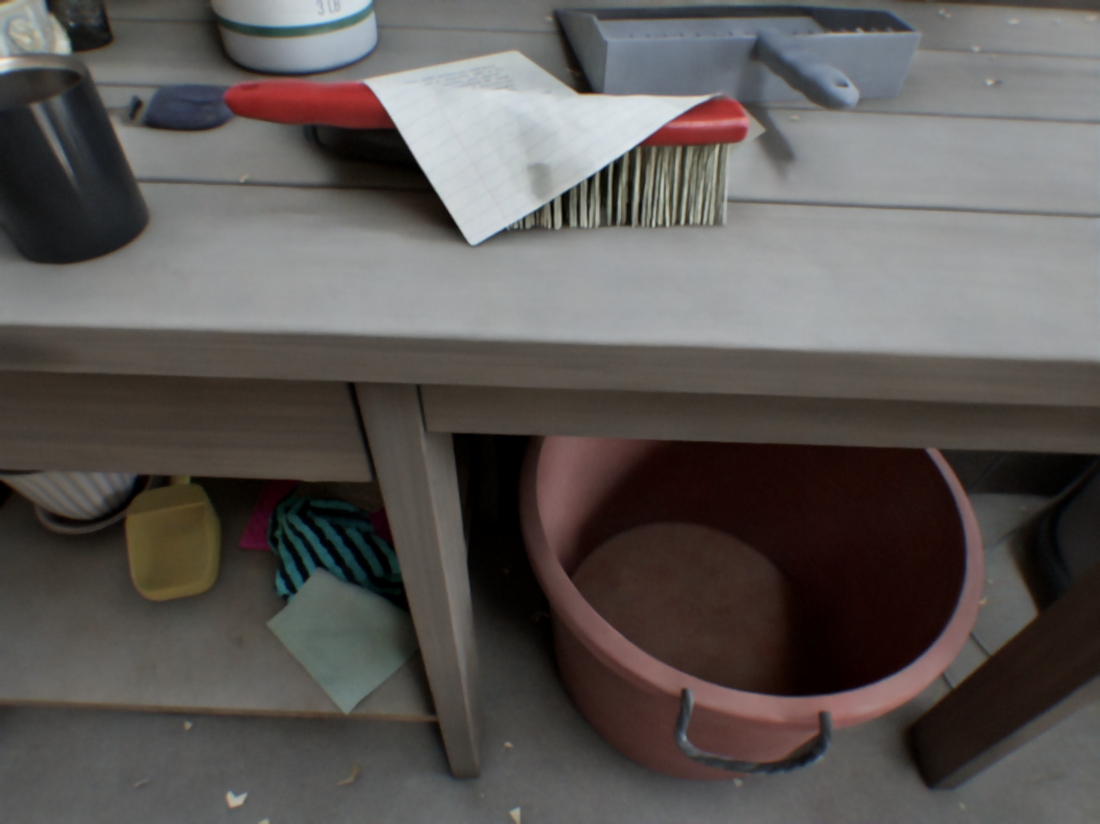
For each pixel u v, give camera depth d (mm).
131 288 363
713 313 362
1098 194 460
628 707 850
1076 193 460
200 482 1062
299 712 839
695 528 1283
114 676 858
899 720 1062
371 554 932
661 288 375
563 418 432
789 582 1212
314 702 844
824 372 358
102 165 358
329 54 544
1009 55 629
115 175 368
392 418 433
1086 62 625
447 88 372
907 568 919
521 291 370
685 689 667
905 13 699
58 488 898
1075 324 365
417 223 412
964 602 749
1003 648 846
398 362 359
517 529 1279
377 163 459
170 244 391
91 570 955
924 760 1008
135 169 446
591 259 392
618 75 510
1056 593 1154
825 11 642
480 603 1177
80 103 338
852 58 527
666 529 1281
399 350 353
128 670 863
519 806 969
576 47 587
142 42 592
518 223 415
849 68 532
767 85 533
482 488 1206
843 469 1036
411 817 955
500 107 371
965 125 525
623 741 968
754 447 1130
